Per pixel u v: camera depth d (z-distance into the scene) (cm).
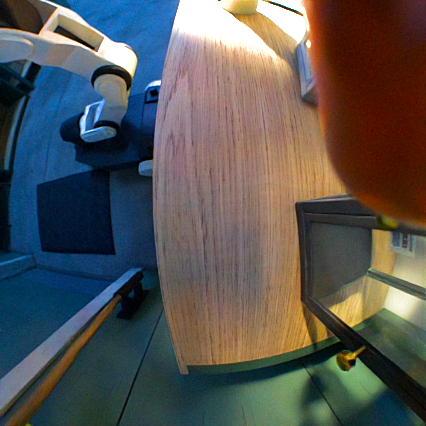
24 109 69.7
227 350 15.4
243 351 15.6
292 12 14.2
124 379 19.9
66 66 19.7
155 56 85.0
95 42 21.1
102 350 26.4
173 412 14.6
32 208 80.3
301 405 14.2
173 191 14.2
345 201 8.3
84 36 17.3
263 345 15.8
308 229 13.2
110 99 37.7
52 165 81.5
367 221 6.7
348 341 7.4
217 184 14.5
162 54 85.4
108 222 88.4
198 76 13.8
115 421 9.5
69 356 14.7
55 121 79.0
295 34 14.5
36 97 72.0
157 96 68.0
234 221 14.8
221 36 13.6
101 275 89.6
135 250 91.2
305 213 13.3
